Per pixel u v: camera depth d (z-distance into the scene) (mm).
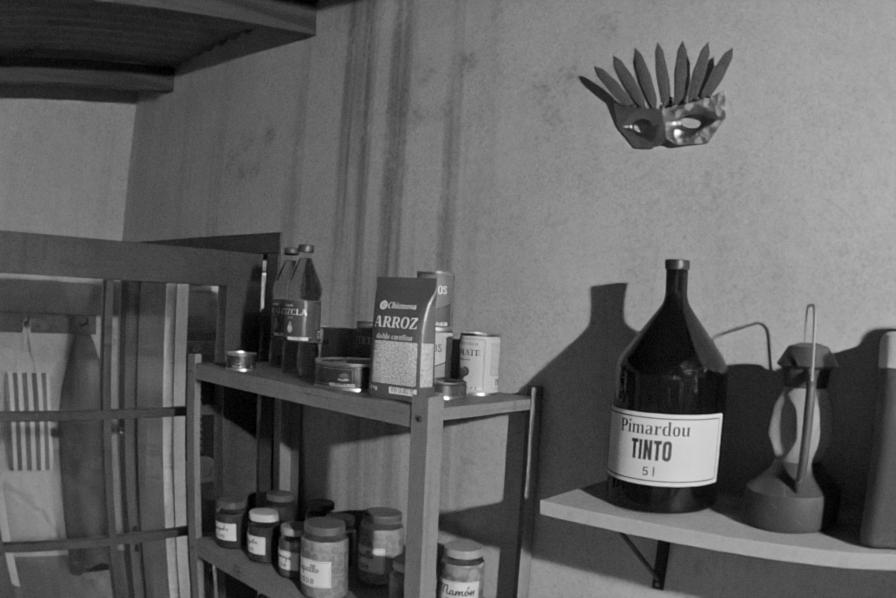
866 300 989
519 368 1413
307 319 1486
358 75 1760
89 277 1574
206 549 1571
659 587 1184
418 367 1204
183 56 2326
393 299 1252
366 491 1679
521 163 1430
